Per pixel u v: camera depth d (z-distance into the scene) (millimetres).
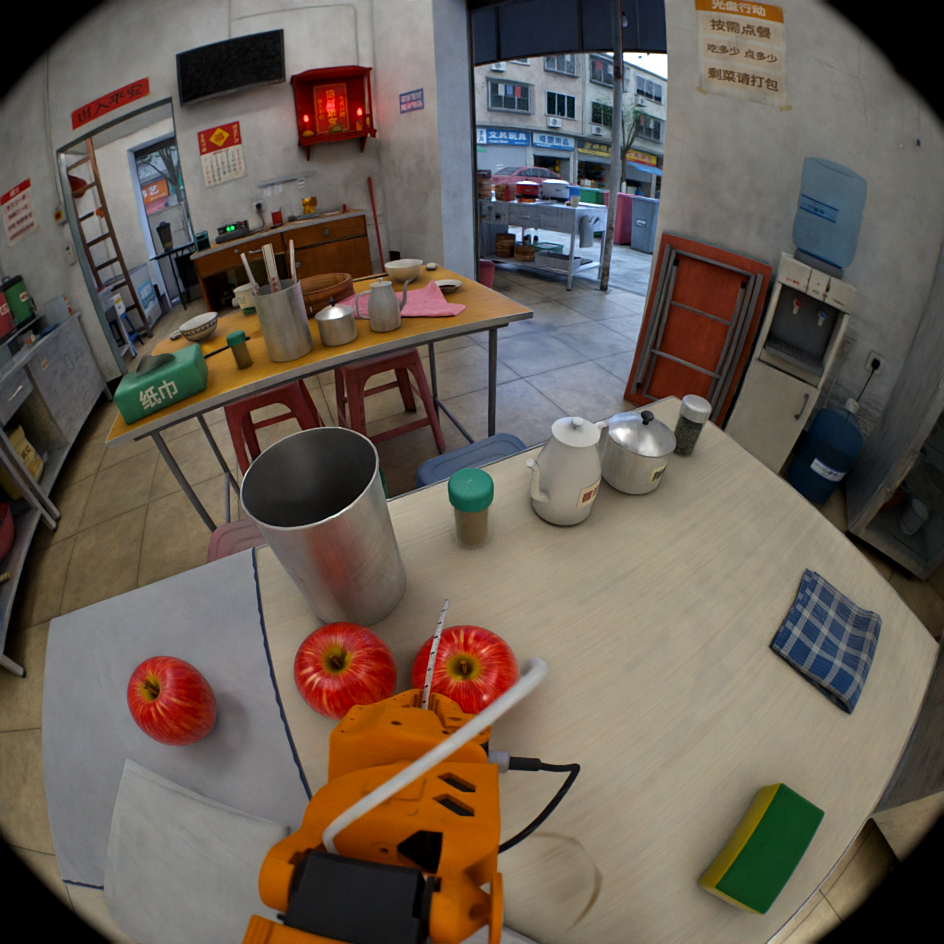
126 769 185
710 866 140
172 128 2512
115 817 146
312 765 230
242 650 300
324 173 2155
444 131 1881
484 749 136
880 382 1030
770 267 1134
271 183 2018
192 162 1641
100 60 676
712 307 1391
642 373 1691
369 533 264
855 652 229
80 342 1788
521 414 1796
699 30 678
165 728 186
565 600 340
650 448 390
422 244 2515
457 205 2299
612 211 2760
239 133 1672
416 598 348
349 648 244
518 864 174
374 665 238
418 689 214
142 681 204
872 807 112
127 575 1132
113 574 1128
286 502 313
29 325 1506
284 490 306
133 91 1030
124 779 177
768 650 272
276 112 1692
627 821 189
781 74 603
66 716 204
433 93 1673
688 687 263
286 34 1285
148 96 1126
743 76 727
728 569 346
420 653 248
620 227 5162
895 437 875
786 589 316
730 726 229
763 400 1248
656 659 287
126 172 2534
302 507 332
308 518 343
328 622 322
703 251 1306
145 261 3392
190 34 943
